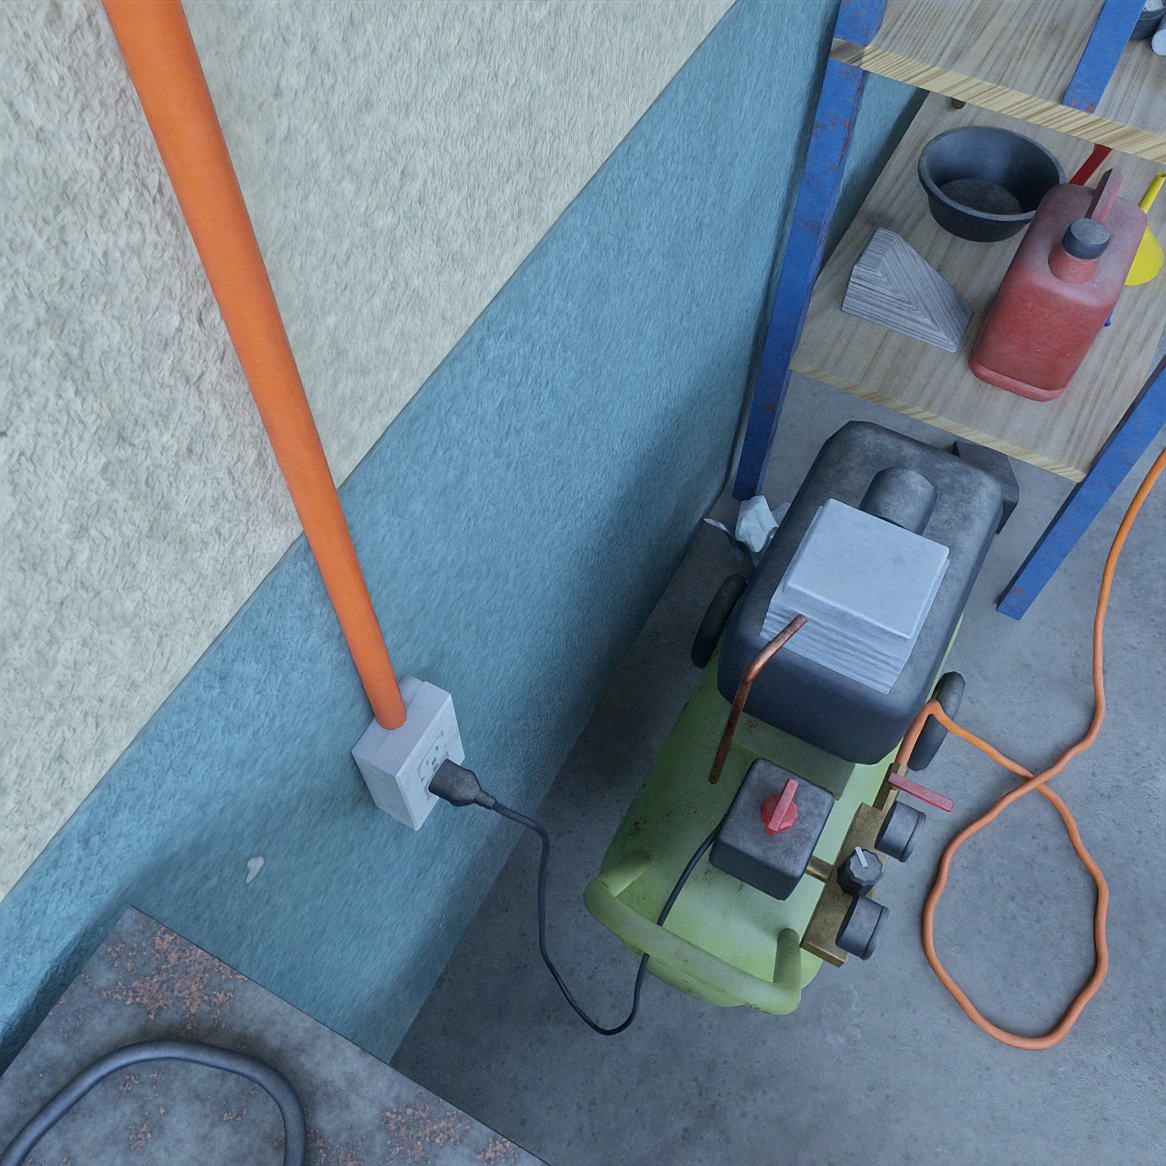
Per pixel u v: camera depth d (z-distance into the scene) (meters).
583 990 1.292
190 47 0.317
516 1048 1.258
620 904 0.791
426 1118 0.466
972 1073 1.248
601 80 0.646
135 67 0.315
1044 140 1.622
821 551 0.893
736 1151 1.205
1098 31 0.907
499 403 0.706
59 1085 0.471
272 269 0.438
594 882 0.828
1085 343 1.257
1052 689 1.504
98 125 0.331
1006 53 1.009
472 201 0.566
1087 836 1.395
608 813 1.406
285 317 0.460
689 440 1.291
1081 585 1.592
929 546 0.896
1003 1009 1.285
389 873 0.931
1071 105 0.965
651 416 1.079
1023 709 1.487
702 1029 1.271
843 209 1.580
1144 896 1.356
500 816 1.230
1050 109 0.976
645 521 1.261
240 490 0.485
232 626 0.522
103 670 0.450
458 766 0.792
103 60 0.323
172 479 0.438
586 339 0.806
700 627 1.419
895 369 1.383
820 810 0.933
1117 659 1.529
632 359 0.936
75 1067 0.475
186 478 0.446
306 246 0.452
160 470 0.428
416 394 0.599
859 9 0.991
